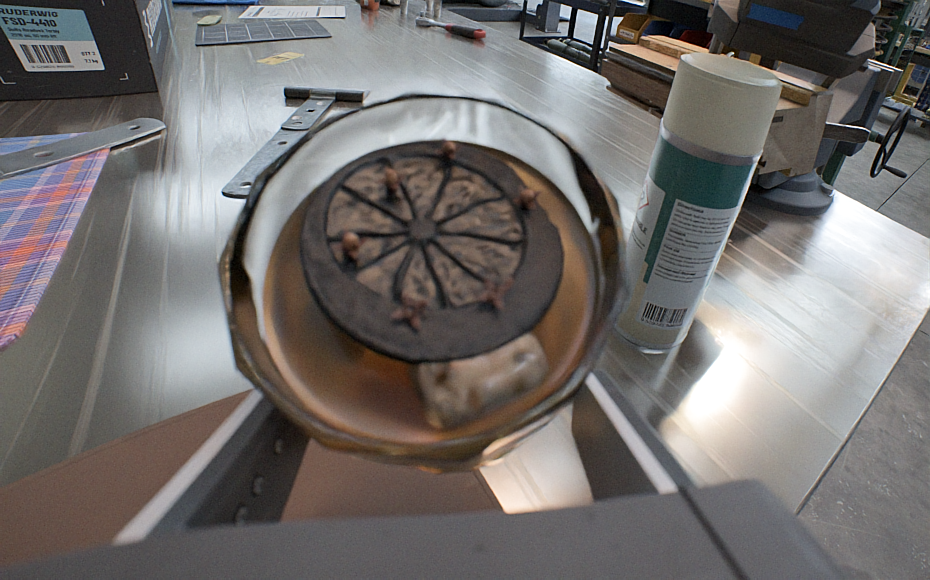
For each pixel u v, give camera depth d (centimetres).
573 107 77.5
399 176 10.3
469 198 11.0
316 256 8.7
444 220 10.3
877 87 55.3
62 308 27.0
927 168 351.0
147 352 25.2
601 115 75.9
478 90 78.8
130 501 18.5
